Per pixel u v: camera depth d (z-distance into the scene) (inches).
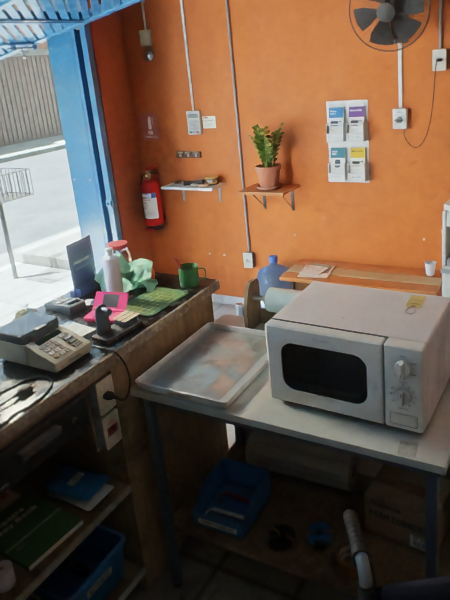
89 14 143.21
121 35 172.49
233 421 68.85
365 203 151.70
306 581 84.94
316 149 153.88
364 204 151.91
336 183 153.98
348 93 145.33
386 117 142.52
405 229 148.54
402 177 144.97
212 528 82.31
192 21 160.48
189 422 92.39
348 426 64.40
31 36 148.90
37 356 70.39
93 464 83.36
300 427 65.03
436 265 147.39
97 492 78.35
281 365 67.78
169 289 92.43
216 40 158.65
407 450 59.72
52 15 132.11
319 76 147.65
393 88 139.68
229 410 69.46
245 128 162.30
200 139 170.59
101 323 77.72
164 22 164.87
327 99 148.41
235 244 175.59
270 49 151.88
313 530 79.34
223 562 89.51
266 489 86.26
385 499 76.72
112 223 164.70
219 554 91.03
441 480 79.07
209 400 70.07
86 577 83.67
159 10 164.51
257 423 67.07
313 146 154.04
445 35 130.77
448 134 136.69
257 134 155.32
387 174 146.59
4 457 61.00
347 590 71.19
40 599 76.81
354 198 152.77
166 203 183.83
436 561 62.15
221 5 154.91
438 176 140.65
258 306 90.43
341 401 64.92
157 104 174.33
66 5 150.08
